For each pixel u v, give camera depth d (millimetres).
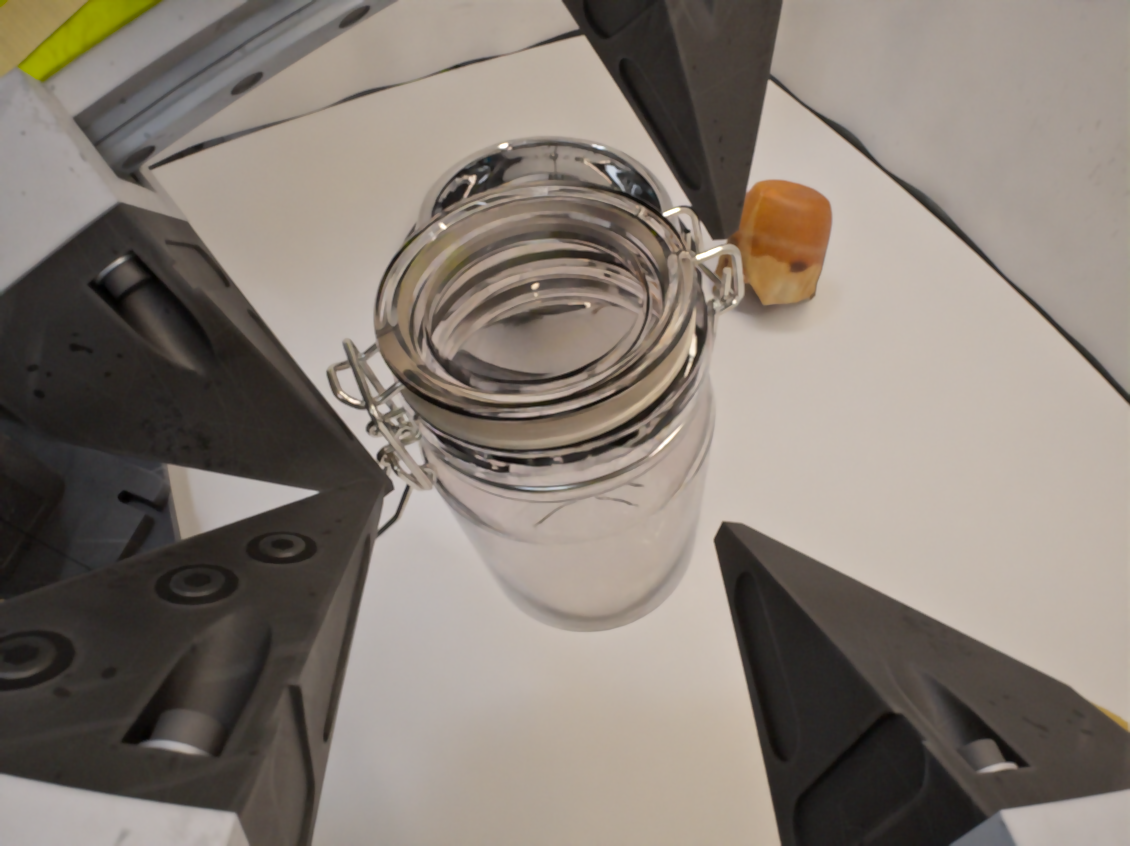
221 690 51
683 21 96
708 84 104
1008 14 398
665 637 347
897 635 75
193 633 53
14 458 307
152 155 87
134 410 83
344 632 79
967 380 436
